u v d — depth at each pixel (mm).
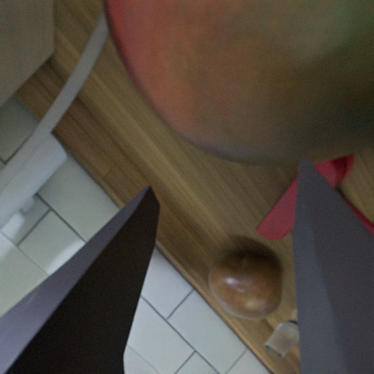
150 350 409
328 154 99
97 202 352
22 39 225
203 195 296
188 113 103
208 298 405
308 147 95
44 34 242
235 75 81
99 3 194
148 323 401
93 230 357
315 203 53
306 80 74
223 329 434
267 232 242
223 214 298
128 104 262
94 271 70
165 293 399
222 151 114
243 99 86
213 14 73
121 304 85
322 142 91
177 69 90
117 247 76
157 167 315
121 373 96
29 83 296
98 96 284
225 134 102
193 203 323
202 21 75
